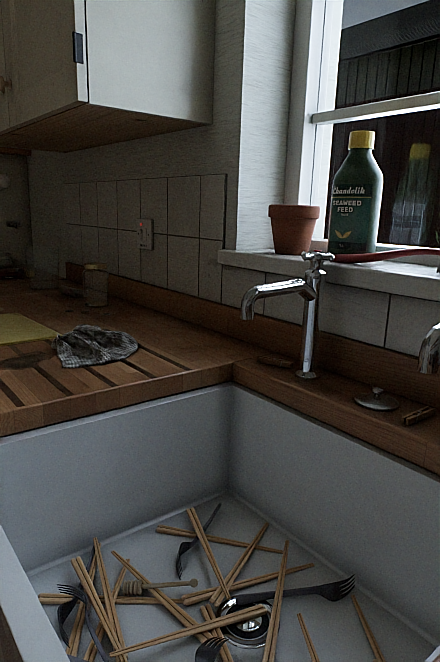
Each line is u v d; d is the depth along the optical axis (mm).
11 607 401
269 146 1085
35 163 2069
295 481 821
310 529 805
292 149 1102
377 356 809
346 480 732
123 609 678
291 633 649
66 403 739
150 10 950
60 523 755
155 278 1377
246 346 1049
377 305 807
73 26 877
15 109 1197
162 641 608
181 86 1027
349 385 830
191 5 1001
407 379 770
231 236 1096
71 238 1838
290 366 903
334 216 920
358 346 837
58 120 1111
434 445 623
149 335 1113
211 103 1082
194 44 1025
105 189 1555
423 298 720
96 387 783
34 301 1461
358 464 710
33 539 732
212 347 1033
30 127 1225
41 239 2137
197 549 803
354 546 734
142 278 1438
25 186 2168
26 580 430
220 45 1041
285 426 824
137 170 1392
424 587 646
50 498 735
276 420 841
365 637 646
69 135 1342
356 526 727
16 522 709
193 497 922
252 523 875
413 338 763
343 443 728
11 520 704
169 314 1324
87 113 1016
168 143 1248
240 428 925
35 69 1078
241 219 1080
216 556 788
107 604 666
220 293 1145
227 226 1103
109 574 742
